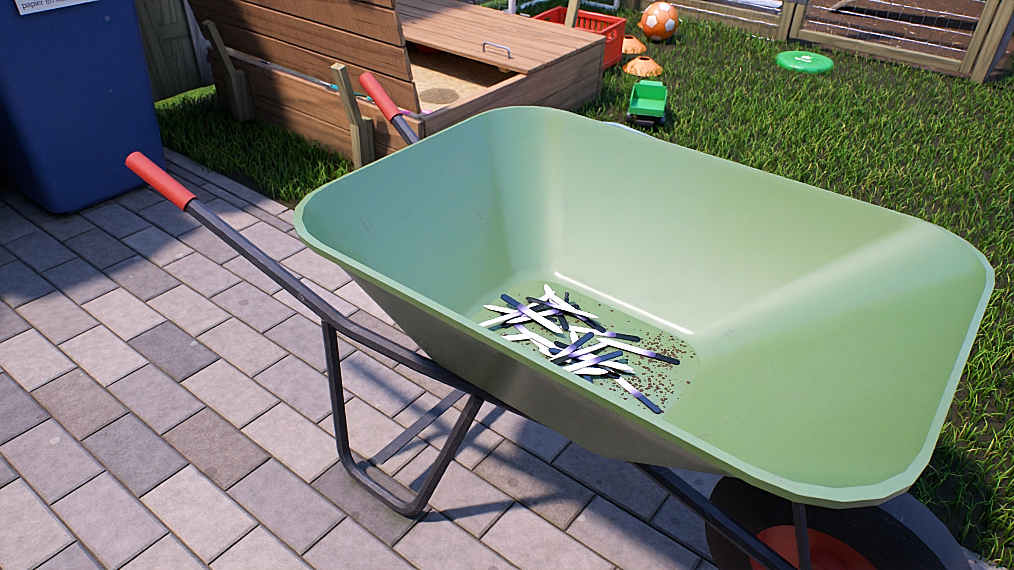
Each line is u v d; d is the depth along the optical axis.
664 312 1.231
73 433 1.442
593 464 1.408
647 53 3.511
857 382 0.852
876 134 2.708
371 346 1.182
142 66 2.088
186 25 2.700
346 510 1.309
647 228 1.241
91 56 1.961
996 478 1.377
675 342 1.194
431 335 0.984
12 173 2.130
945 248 0.987
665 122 2.796
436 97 2.607
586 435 0.921
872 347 0.912
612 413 0.769
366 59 2.117
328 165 2.438
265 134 2.584
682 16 3.934
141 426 1.459
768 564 0.990
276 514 1.296
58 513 1.289
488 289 1.286
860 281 1.050
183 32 2.701
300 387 1.562
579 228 1.312
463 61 2.964
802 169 2.500
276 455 1.408
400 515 1.301
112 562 1.210
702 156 1.185
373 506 1.315
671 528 1.292
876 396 0.802
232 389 1.552
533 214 1.342
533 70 2.525
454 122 2.290
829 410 0.829
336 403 1.286
